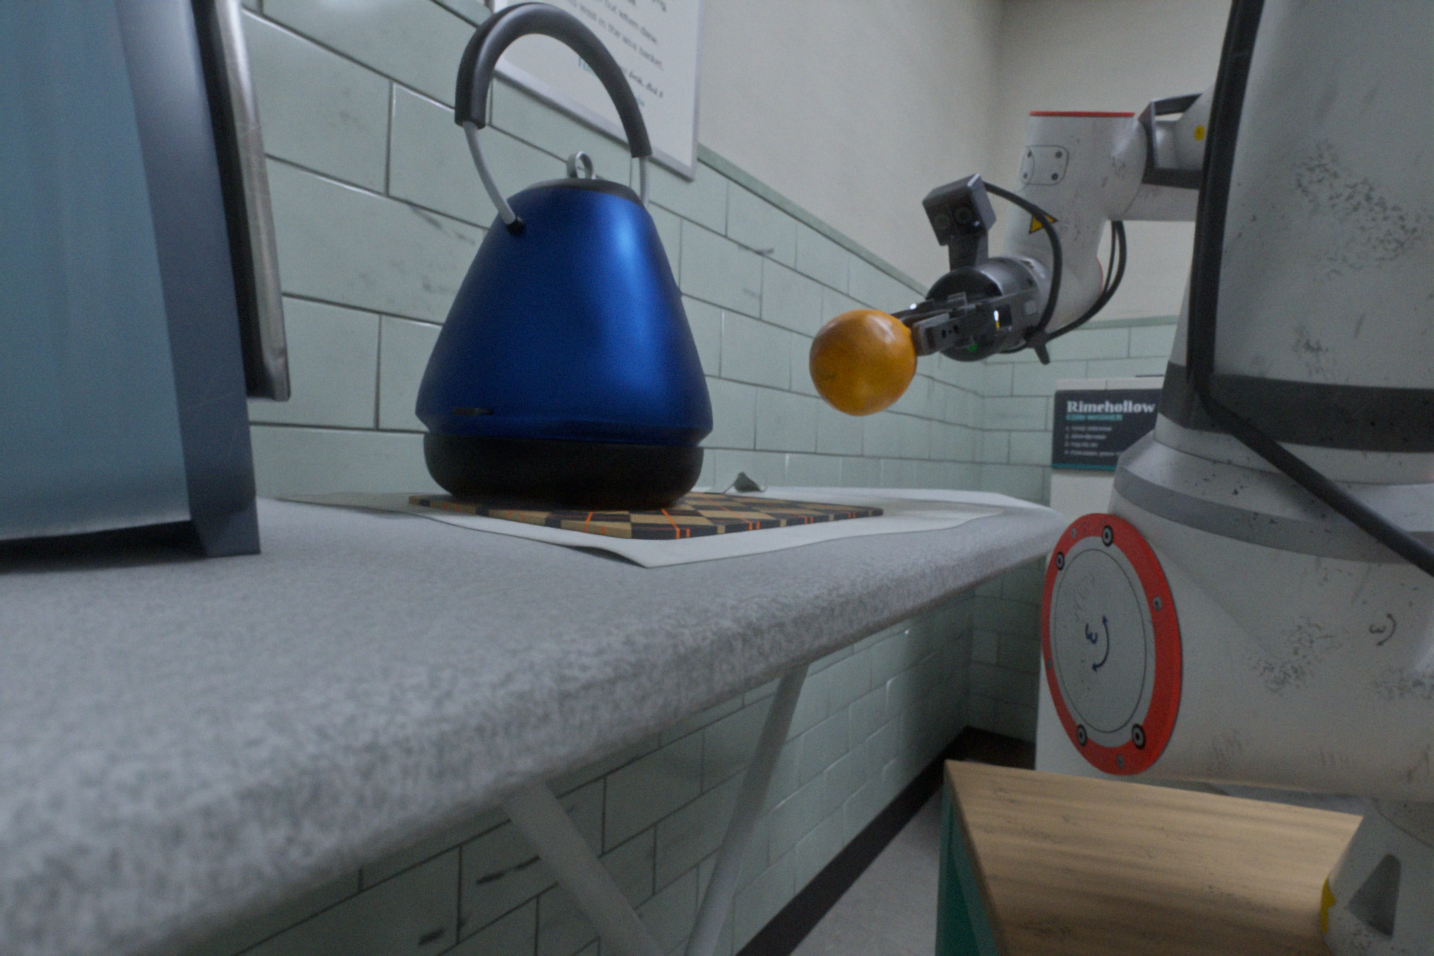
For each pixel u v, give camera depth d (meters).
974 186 0.511
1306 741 0.256
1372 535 0.225
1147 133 0.537
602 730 0.139
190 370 0.188
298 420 0.540
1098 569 0.313
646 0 0.826
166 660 0.111
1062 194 0.554
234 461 0.197
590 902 0.349
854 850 1.452
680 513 0.372
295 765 0.093
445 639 0.131
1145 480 0.284
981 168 1.996
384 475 0.600
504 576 0.196
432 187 0.623
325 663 0.113
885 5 1.411
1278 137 0.239
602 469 0.349
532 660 0.129
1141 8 1.877
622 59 0.798
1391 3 0.213
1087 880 0.378
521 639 0.134
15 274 0.165
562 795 0.786
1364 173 0.223
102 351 0.174
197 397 0.189
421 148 0.613
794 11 1.124
